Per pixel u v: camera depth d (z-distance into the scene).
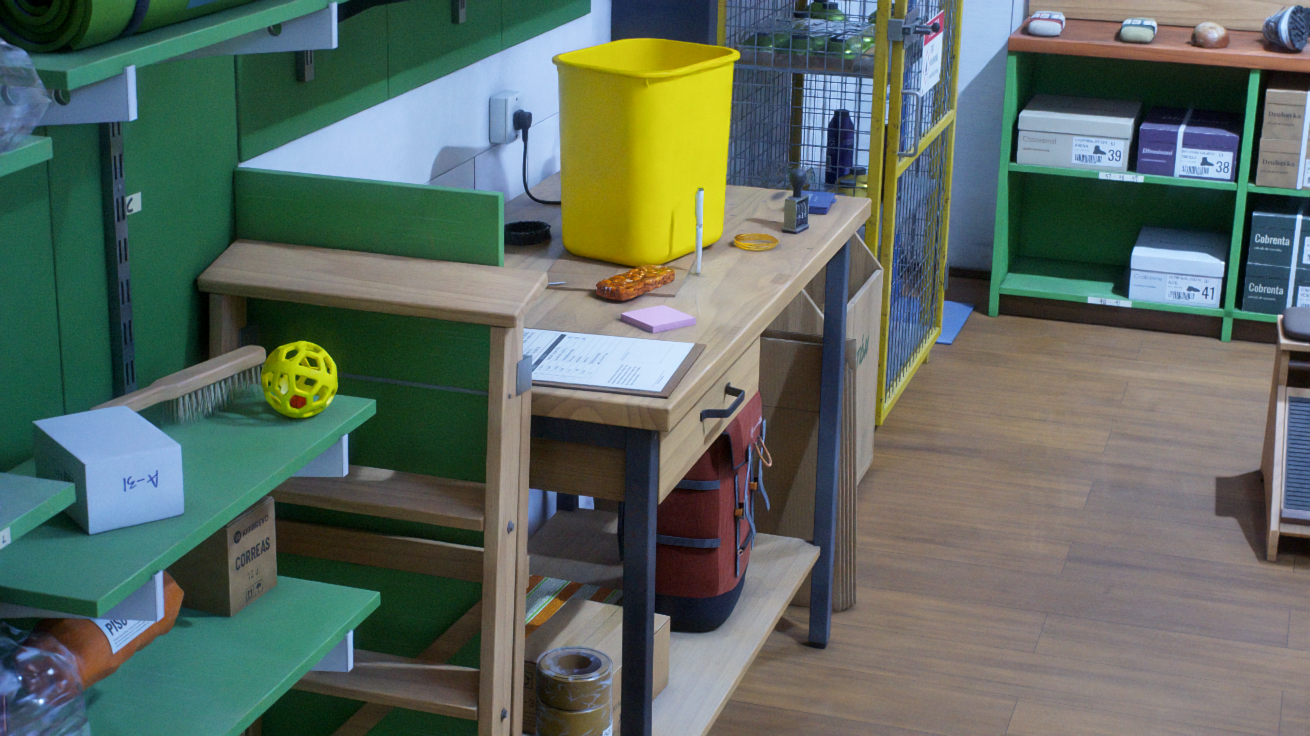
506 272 2.668
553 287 3.200
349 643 2.567
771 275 3.300
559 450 2.834
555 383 2.774
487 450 2.630
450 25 3.402
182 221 2.658
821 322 4.329
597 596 3.722
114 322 2.523
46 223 2.372
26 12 1.934
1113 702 3.845
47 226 2.375
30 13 1.933
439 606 2.864
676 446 2.859
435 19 3.343
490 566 2.662
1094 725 3.759
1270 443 4.707
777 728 3.723
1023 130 5.943
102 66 1.912
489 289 2.632
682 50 3.437
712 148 3.348
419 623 2.882
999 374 5.614
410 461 2.812
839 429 3.904
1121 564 4.439
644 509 2.780
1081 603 4.249
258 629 2.539
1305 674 3.969
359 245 2.742
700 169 3.331
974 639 4.081
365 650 2.815
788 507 4.091
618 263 3.314
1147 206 6.253
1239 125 5.907
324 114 3.009
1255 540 4.577
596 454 2.819
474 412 2.762
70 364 2.452
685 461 2.911
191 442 2.419
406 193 2.700
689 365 2.857
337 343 2.794
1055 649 4.047
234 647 2.492
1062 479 4.897
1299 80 5.845
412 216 2.707
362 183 2.715
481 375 2.743
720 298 3.175
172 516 2.210
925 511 4.693
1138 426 5.251
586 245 3.324
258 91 2.815
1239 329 5.947
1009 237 6.171
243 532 2.568
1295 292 5.836
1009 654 4.022
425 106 3.367
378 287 2.650
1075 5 6.148
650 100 3.199
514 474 2.679
